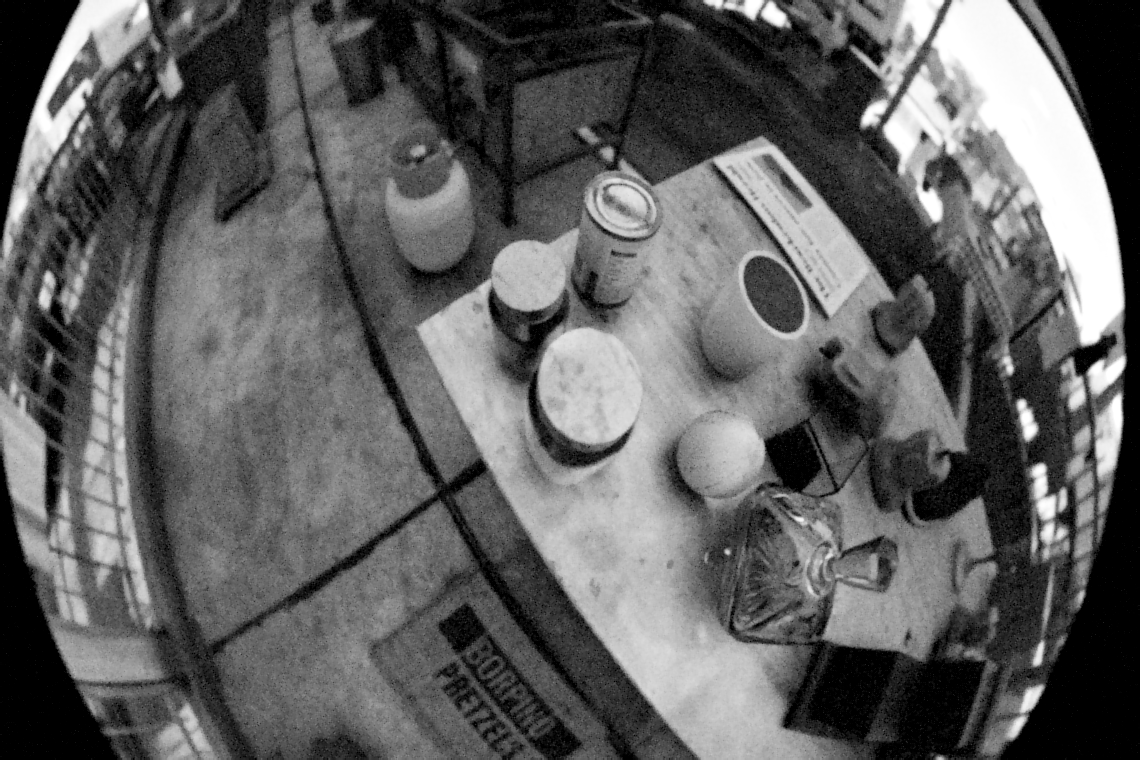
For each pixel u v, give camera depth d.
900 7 1.880
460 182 1.065
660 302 0.408
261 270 1.245
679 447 0.309
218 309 1.146
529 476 0.321
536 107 1.064
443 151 0.943
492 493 1.037
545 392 0.215
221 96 1.140
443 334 0.366
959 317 1.658
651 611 0.281
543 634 0.887
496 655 0.820
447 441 1.081
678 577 0.295
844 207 1.860
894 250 1.816
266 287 1.215
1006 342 0.780
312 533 0.903
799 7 2.280
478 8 1.753
